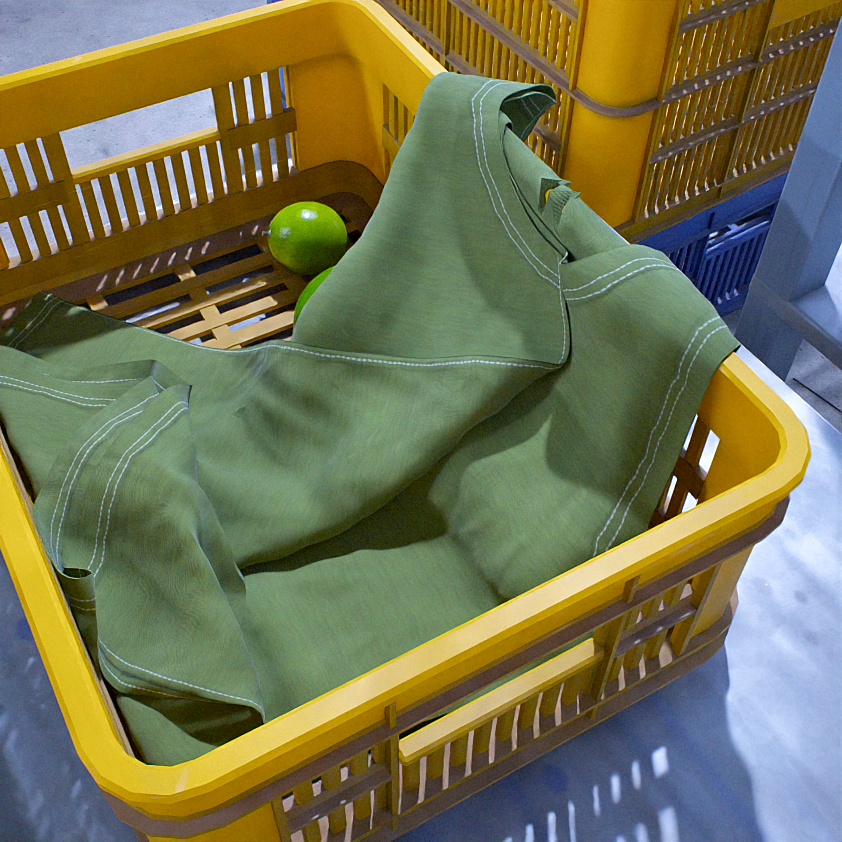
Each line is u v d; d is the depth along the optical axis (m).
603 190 0.884
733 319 1.155
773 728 0.512
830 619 0.550
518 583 0.509
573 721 0.494
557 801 0.488
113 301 0.691
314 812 0.404
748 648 0.539
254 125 0.672
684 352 0.461
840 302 0.716
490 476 0.530
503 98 0.551
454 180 0.572
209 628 0.488
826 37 0.899
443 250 0.580
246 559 0.537
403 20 1.013
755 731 0.511
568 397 0.531
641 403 0.490
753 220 1.236
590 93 0.827
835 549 0.577
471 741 0.489
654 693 0.523
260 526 0.540
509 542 0.515
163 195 0.675
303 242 0.652
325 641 0.516
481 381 0.525
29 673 0.525
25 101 0.585
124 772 0.336
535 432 0.535
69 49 1.473
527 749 0.485
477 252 0.570
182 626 0.492
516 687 0.430
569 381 0.532
